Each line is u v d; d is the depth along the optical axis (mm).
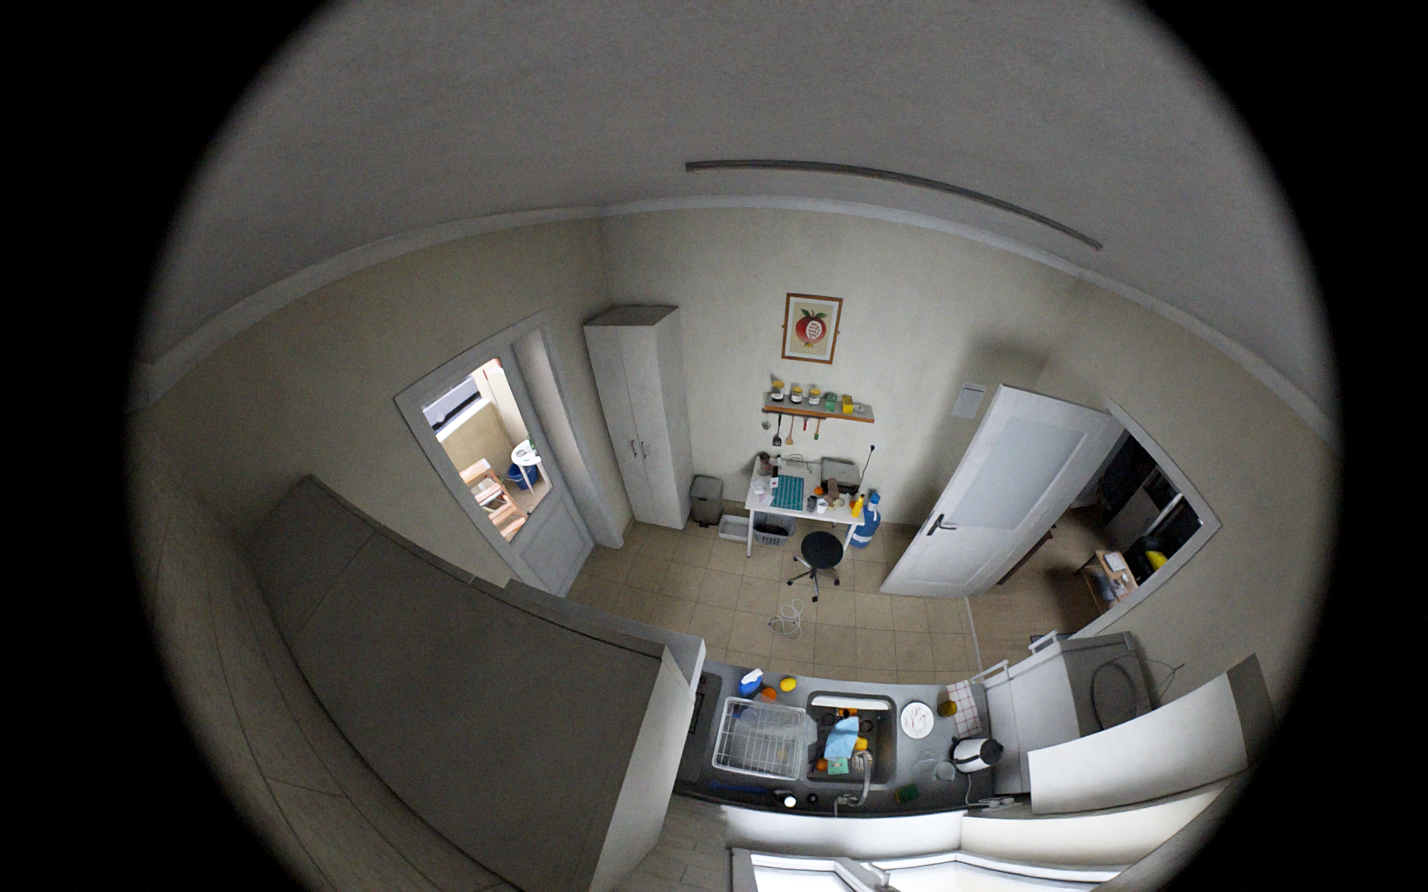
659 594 2556
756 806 858
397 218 445
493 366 2779
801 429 2574
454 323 1025
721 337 2211
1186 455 639
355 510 447
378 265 631
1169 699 409
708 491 2922
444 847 109
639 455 2466
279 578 272
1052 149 176
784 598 2543
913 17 77
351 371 638
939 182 549
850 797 841
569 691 285
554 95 193
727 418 2653
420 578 363
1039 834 303
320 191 131
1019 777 688
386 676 240
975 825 534
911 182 572
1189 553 554
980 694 1141
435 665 273
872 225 1548
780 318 2042
